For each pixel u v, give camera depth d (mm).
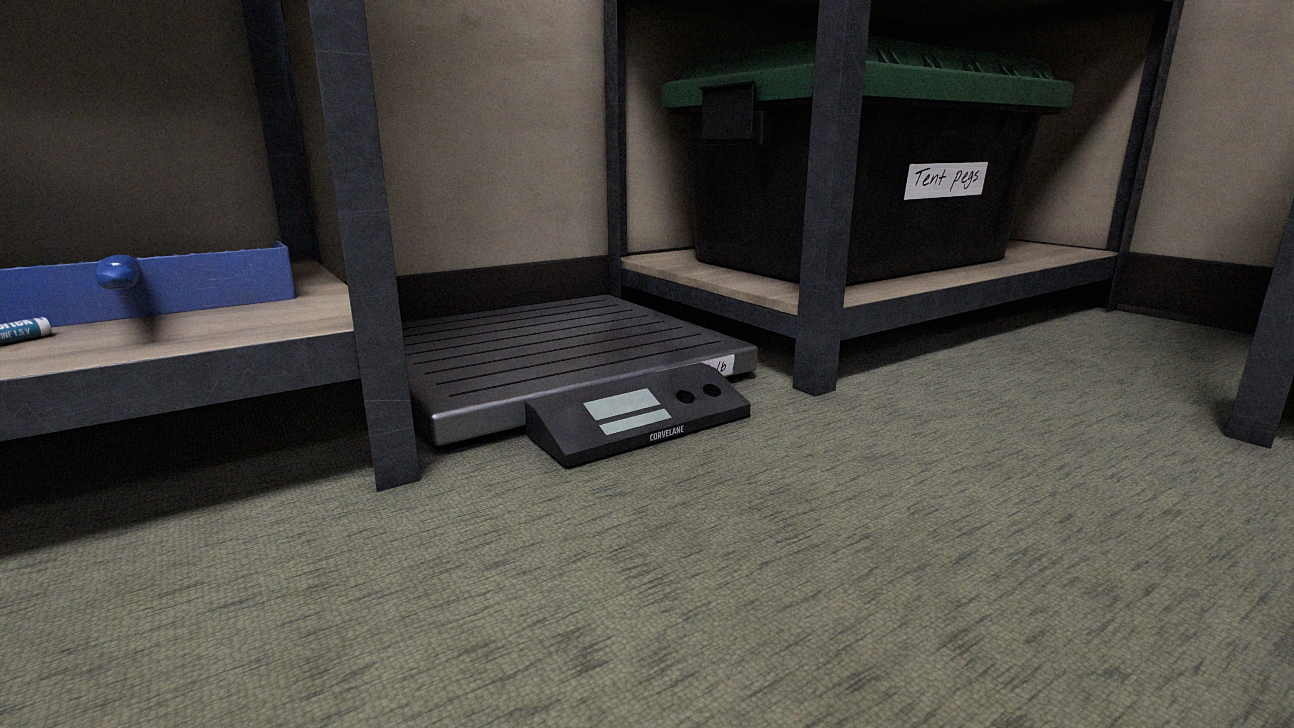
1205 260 1065
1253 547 484
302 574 454
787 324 793
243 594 434
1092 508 536
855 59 672
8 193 697
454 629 402
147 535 499
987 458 621
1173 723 337
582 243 1088
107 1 701
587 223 1083
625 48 1042
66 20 688
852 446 646
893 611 418
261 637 396
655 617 413
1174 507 537
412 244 938
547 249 1056
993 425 694
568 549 482
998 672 370
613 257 1090
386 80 867
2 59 670
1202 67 1028
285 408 740
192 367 467
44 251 724
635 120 1084
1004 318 1121
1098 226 1183
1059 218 1233
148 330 518
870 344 976
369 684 361
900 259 919
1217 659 379
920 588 440
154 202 766
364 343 524
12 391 416
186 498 552
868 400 762
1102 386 806
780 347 962
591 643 391
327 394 781
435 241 955
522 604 424
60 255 732
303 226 833
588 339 838
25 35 674
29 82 684
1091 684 361
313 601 427
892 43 790
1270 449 640
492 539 494
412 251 940
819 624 407
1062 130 1204
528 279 1047
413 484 574
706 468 602
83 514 528
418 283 954
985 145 945
